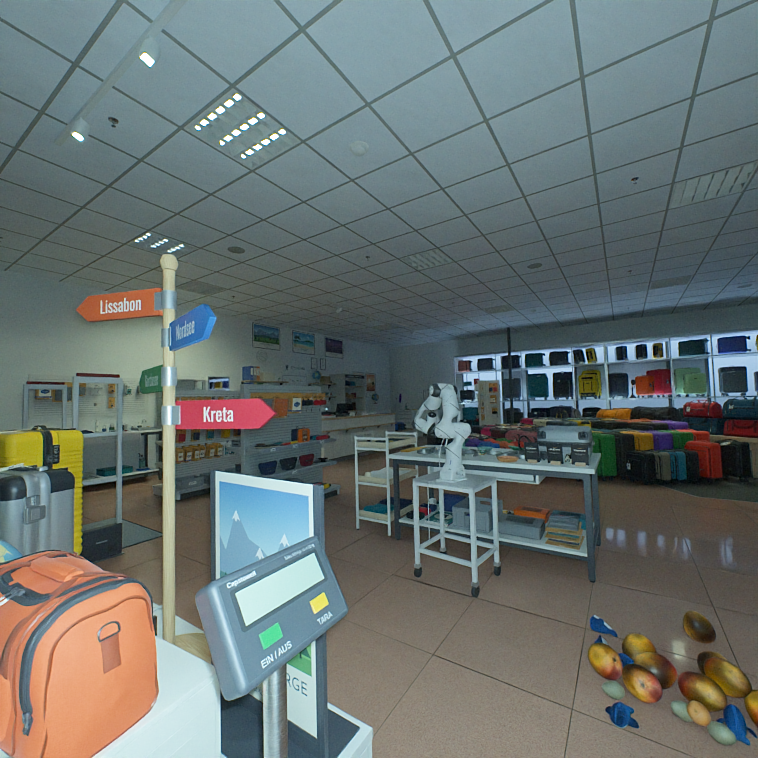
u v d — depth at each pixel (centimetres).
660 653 174.5
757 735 131.7
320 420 507.9
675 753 125.9
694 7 187.7
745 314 833.7
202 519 398.0
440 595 231.2
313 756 85.7
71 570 65.0
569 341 1030.6
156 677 65.7
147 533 356.1
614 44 206.5
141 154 286.4
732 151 300.9
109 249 456.5
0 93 227.8
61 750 53.1
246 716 97.2
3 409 509.1
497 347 1141.2
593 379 939.0
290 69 216.7
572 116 258.8
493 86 232.2
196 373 742.2
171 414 117.6
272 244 454.2
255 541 99.6
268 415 109.8
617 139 283.3
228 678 49.0
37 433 176.0
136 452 644.7
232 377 810.3
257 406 110.8
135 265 510.1
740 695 138.7
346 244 459.7
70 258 480.7
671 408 655.9
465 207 378.2
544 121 262.8
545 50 209.0
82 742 54.9
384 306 766.2
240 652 50.0
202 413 115.2
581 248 490.6
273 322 890.0
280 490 94.6
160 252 472.4
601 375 984.3
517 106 248.4
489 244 470.7
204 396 546.9
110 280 567.6
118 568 282.0
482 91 235.8
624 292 707.6
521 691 154.1
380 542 320.4
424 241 456.8
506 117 258.2
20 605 60.1
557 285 652.0
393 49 206.0
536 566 267.4
